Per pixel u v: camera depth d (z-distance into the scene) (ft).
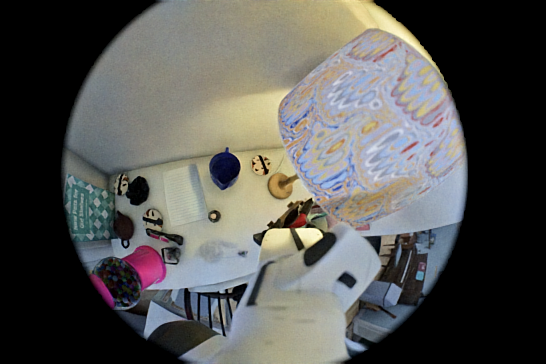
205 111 0.823
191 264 0.972
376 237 4.127
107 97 0.245
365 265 0.176
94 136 0.338
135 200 0.884
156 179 1.143
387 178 0.246
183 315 0.710
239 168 1.183
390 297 1.906
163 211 1.066
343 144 0.310
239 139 1.371
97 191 0.511
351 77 0.232
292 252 0.356
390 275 4.001
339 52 0.262
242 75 0.628
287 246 0.458
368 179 0.289
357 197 0.341
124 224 0.691
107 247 0.613
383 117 0.198
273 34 0.385
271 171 1.712
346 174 0.333
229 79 0.630
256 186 1.562
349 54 0.218
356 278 0.170
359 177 0.307
